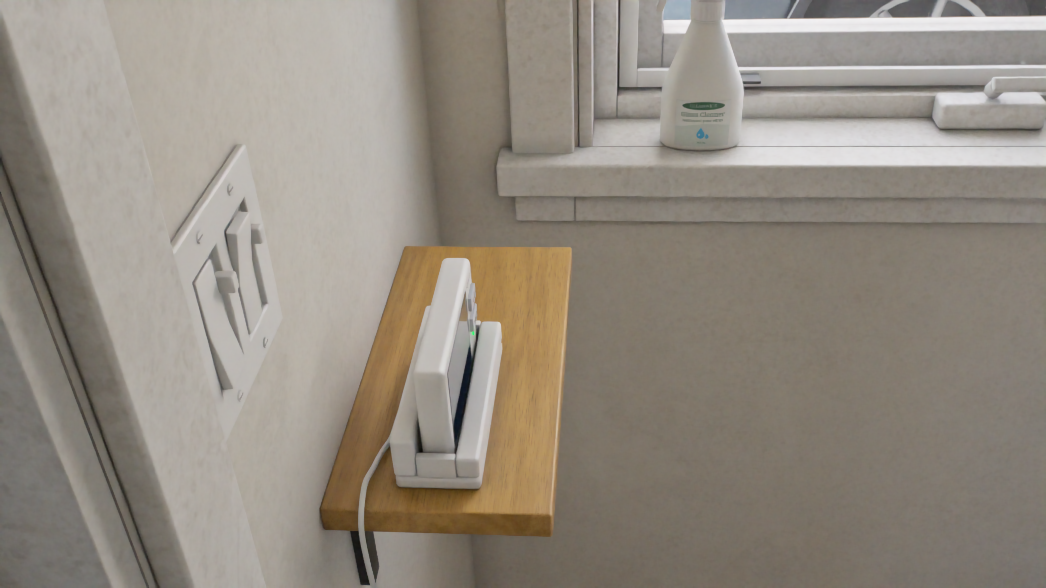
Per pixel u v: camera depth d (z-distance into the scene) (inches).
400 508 27.48
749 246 45.70
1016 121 42.85
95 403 15.35
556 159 42.53
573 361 50.15
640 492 54.91
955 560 56.13
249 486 22.30
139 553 17.12
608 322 48.65
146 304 15.79
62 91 13.32
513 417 30.33
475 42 41.20
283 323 24.48
